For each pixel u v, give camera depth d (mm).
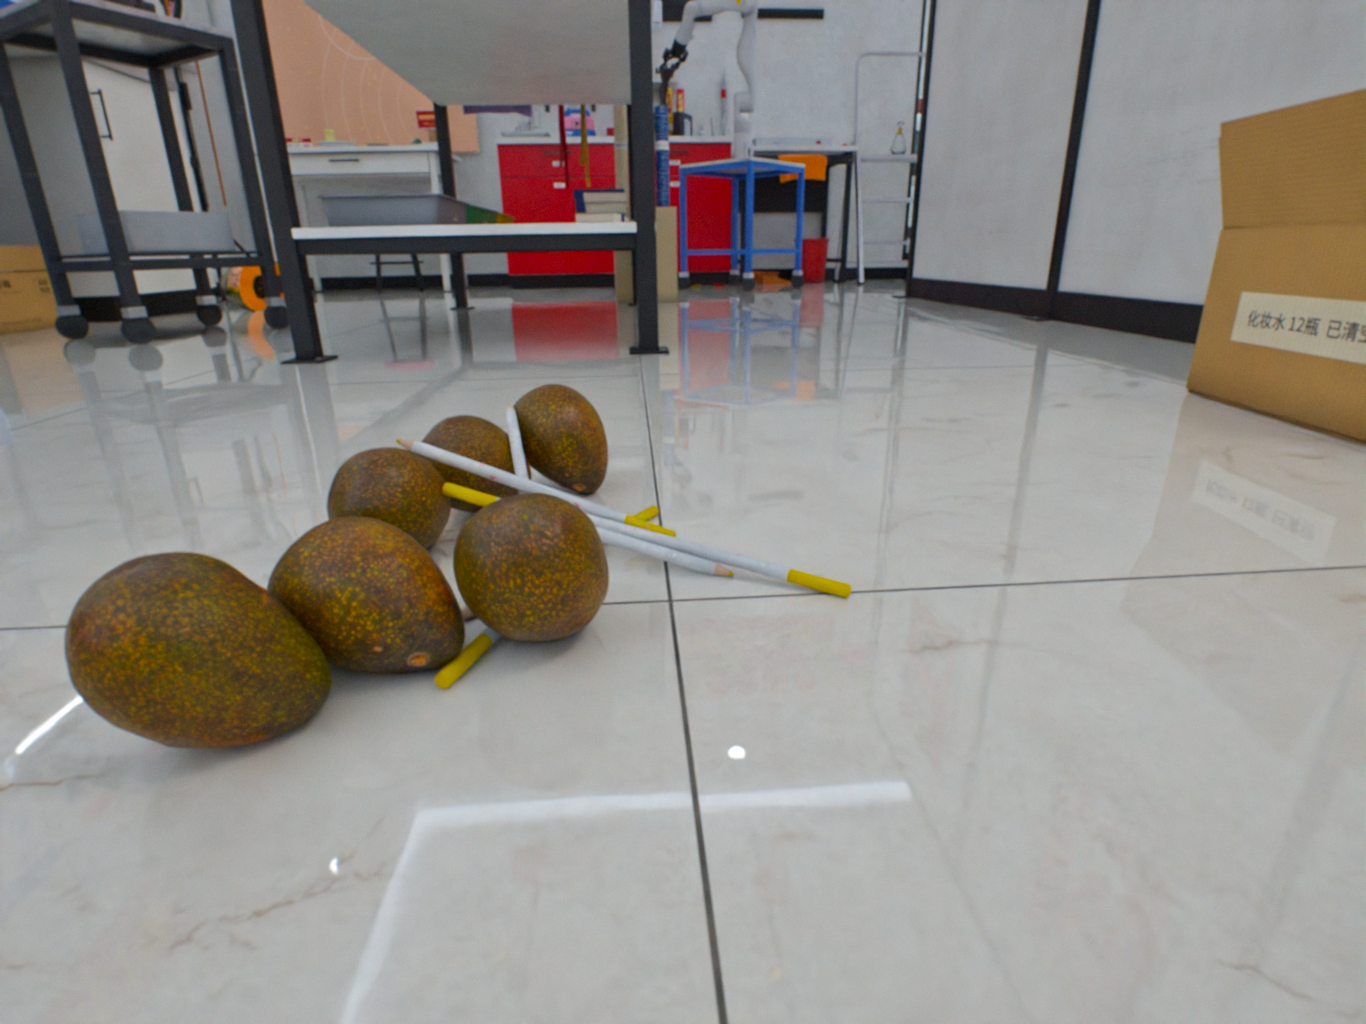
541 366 1266
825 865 231
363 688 330
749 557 433
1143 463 654
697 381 1096
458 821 251
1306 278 766
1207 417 828
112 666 244
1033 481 608
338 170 3675
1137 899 216
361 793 265
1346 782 260
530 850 238
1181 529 500
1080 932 206
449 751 287
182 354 1527
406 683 333
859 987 192
